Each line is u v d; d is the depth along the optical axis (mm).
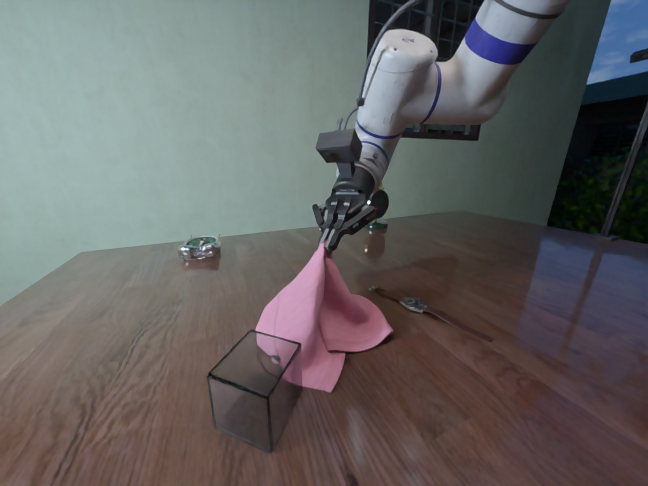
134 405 305
